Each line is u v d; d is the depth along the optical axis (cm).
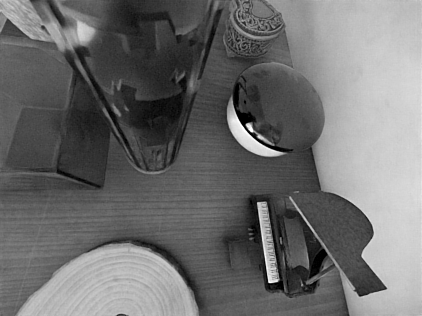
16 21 12.9
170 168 17.3
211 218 16.7
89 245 13.9
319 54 23.7
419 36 14.3
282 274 12.3
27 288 12.3
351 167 18.9
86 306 11.4
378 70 16.9
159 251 13.9
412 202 14.1
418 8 14.4
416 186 14.0
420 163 13.8
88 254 12.2
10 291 12.0
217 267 15.5
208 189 17.5
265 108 14.7
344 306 17.1
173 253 15.1
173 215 16.0
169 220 15.8
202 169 18.0
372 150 17.1
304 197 13.9
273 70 16.3
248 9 21.0
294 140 14.9
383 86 16.5
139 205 15.6
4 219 13.1
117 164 16.2
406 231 14.4
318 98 16.9
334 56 21.5
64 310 11.1
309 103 15.8
